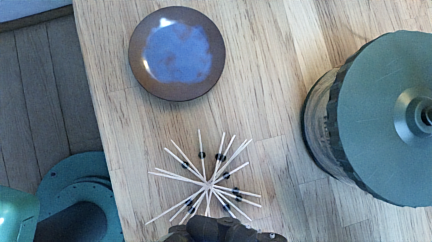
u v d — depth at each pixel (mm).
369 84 255
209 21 348
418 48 260
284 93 365
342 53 372
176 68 350
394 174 251
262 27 368
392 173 251
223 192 336
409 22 381
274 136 361
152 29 348
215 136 357
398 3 382
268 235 152
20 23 1133
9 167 1135
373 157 251
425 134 245
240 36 366
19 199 341
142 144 351
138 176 349
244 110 361
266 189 356
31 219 353
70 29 1182
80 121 1163
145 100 354
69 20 1184
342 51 373
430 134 244
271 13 370
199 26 351
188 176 352
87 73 353
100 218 963
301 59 369
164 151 352
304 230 356
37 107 1156
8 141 1141
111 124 350
